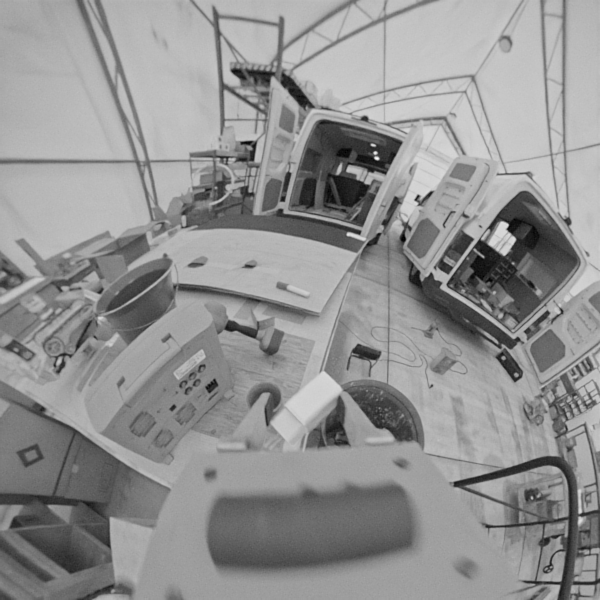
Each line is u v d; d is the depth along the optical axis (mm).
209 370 346
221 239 694
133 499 718
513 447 2226
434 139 2777
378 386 1058
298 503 50
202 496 56
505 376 2974
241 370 499
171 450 348
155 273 325
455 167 928
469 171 832
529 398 3104
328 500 53
